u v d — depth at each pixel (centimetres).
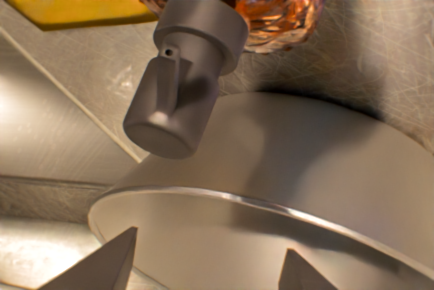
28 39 68.6
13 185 101.8
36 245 107.3
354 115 60.9
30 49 70.0
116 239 18.9
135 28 61.9
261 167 56.2
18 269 106.6
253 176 55.6
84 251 103.0
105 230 70.7
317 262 79.6
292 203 53.9
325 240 79.6
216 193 54.5
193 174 56.9
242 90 64.7
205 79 32.0
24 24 66.7
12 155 101.8
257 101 62.4
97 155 94.9
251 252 79.9
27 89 106.6
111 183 91.8
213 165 57.2
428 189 59.9
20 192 103.2
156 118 30.9
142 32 62.1
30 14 63.9
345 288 78.4
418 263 54.0
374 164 58.1
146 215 74.0
